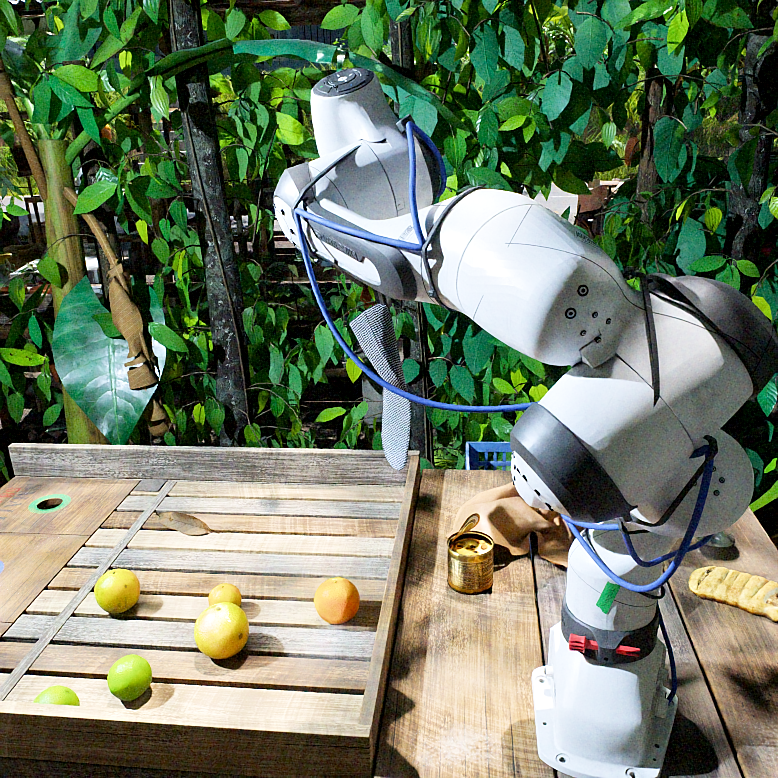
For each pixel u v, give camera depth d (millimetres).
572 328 545
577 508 556
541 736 935
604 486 545
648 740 922
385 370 1092
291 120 2694
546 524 1344
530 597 1215
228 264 2660
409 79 2256
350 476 1644
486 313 591
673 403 539
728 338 539
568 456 544
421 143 797
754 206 2369
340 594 1182
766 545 1325
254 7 6138
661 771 891
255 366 2970
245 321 2608
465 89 2691
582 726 892
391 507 1555
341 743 897
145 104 2411
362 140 810
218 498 1617
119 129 2813
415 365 2679
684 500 601
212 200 2579
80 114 2450
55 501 1650
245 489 1651
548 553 1317
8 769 981
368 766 905
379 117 802
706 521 603
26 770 977
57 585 1337
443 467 2946
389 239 650
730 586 1175
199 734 919
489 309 584
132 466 1700
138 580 1265
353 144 806
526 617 1168
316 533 1474
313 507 1567
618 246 2385
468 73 2662
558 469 547
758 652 1073
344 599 1180
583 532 938
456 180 2306
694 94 2185
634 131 6363
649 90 2405
